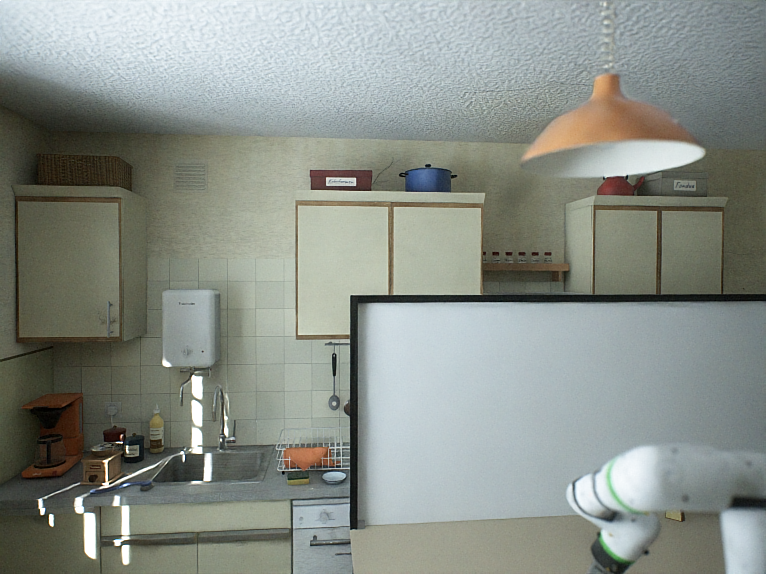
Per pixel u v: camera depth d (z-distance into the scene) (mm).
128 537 2222
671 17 1506
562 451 2210
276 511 2295
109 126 2643
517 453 2189
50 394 2580
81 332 2439
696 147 1187
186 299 2613
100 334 2448
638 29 1581
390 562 1855
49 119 2524
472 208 2608
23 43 1687
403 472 2138
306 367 2866
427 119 2510
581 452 2220
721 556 1900
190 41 1670
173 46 1707
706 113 2406
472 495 2171
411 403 2136
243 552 2285
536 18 1514
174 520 2254
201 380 2813
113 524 2229
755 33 1605
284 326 2850
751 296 2258
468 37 1637
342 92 2138
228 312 2819
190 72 1928
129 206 2542
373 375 2116
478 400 2166
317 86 2070
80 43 1686
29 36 1637
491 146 2950
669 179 2759
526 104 2284
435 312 2139
